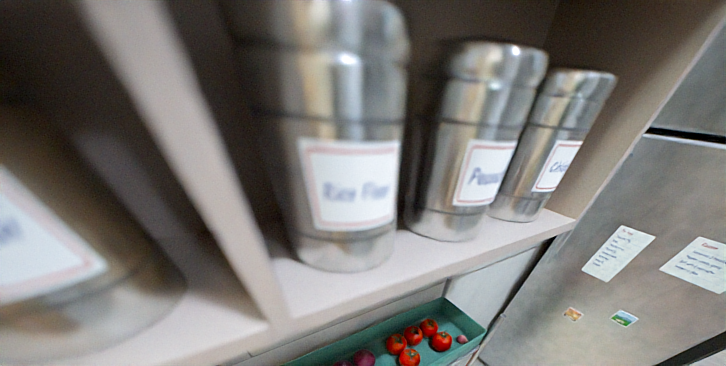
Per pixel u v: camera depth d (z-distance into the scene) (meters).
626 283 0.713
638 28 0.249
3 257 0.093
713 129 0.490
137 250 0.135
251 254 0.118
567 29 0.290
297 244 0.198
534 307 0.996
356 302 0.192
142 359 0.132
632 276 0.695
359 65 0.112
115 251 0.123
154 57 0.065
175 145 0.079
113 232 0.122
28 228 0.095
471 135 0.192
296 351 0.488
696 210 0.551
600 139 0.307
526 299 1.011
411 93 0.262
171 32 0.155
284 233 0.253
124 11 0.059
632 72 0.264
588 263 0.769
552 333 0.979
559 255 0.831
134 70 0.065
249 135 0.211
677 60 0.239
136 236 0.136
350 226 0.174
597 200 0.686
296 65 0.108
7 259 0.094
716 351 0.652
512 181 0.298
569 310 0.878
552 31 0.301
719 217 0.530
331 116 0.123
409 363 0.486
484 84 0.168
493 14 0.255
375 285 0.200
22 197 0.091
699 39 0.225
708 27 0.219
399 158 0.168
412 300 0.618
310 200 0.158
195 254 0.210
